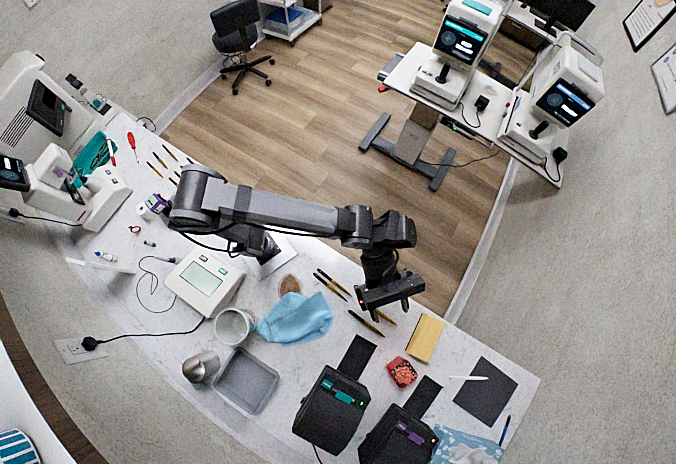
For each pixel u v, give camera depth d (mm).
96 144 862
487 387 610
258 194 338
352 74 2099
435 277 1588
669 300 326
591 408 397
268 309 685
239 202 321
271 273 713
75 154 965
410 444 489
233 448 477
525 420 568
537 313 804
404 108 1982
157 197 659
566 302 690
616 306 486
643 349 345
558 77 665
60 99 740
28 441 68
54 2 671
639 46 600
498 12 679
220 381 618
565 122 765
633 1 629
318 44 2235
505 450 554
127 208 777
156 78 1616
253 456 488
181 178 305
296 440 583
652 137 515
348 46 2223
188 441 415
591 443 337
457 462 509
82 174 821
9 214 517
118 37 1159
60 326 416
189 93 1975
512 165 1774
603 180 742
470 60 828
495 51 2275
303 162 1832
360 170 1810
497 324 1007
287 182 1786
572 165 1002
